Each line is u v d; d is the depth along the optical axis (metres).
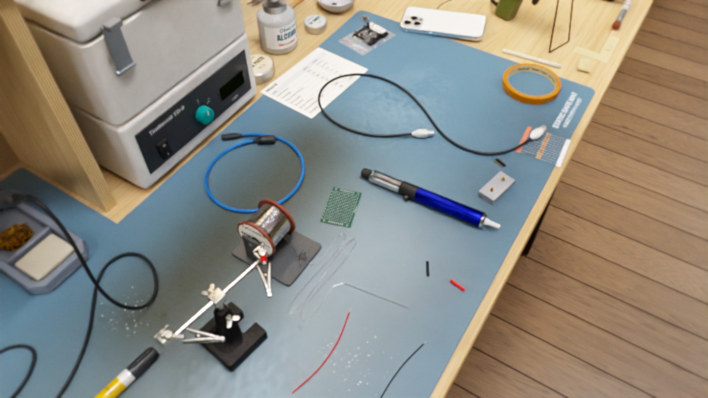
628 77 2.199
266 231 0.639
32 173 0.775
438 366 0.596
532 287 1.586
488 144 0.812
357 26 1.006
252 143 0.813
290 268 0.670
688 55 2.292
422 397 0.574
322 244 0.698
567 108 0.863
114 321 0.629
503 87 0.891
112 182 0.767
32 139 0.699
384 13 1.037
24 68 0.564
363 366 0.596
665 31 2.402
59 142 0.653
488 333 1.495
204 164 0.786
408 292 0.654
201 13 0.695
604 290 1.580
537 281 1.599
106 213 0.732
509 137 0.822
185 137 0.763
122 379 0.571
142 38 0.632
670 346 1.471
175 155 0.763
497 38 0.986
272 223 0.646
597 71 0.926
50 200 0.743
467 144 0.812
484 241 0.701
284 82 0.903
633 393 1.391
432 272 0.672
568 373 1.424
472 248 0.694
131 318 0.632
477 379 1.414
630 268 1.627
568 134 0.826
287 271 0.668
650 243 1.685
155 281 0.655
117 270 0.673
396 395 0.576
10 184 0.762
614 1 1.064
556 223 1.733
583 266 1.632
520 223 0.719
